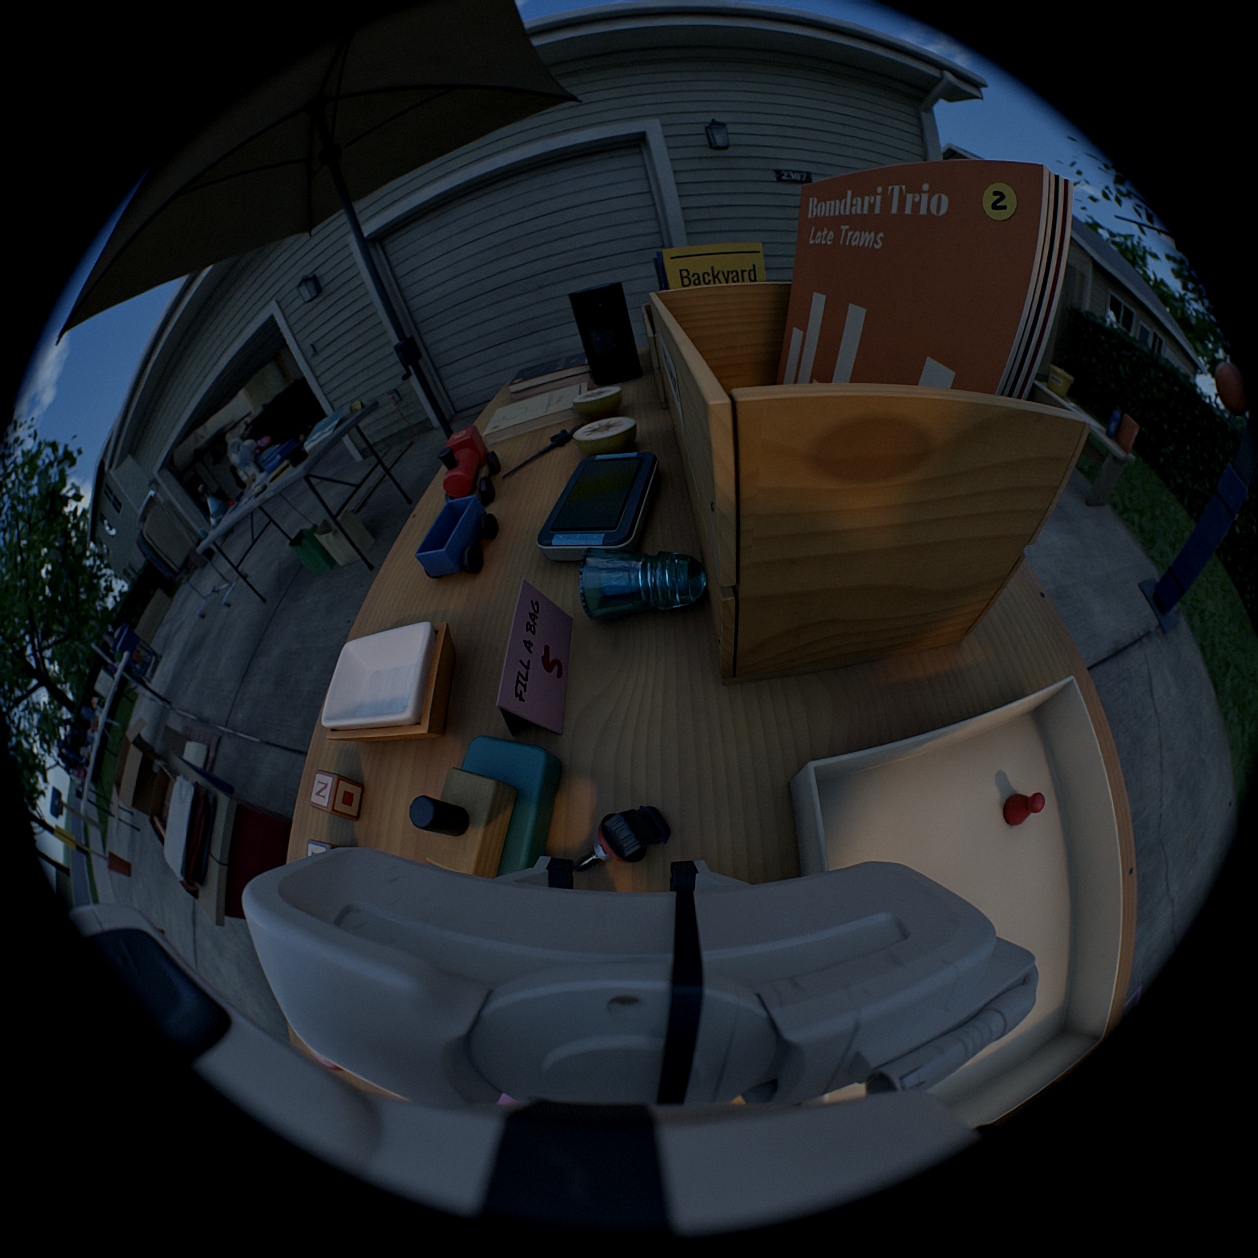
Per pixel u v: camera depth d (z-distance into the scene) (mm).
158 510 1459
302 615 1723
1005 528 125
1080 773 101
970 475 106
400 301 2225
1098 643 658
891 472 110
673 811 199
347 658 273
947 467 105
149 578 3876
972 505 117
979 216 57
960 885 116
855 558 146
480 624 324
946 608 178
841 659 219
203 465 3741
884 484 115
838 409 95
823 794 181
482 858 153
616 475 372
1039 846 103
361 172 659
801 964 51
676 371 187
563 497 366
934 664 212
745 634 191
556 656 270
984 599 171
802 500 123
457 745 251
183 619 2792
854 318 208
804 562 149
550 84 447
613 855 162
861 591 164
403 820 216
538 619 266
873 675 221
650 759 222
